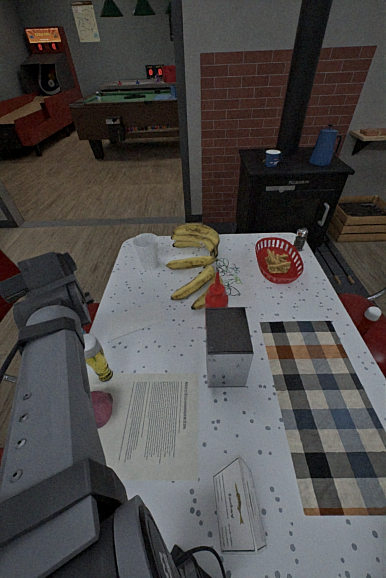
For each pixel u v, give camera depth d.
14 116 4.484
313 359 0.619
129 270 0.895
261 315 0.726
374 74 1.778
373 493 0.432
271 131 1.999
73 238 2.450
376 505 0.421
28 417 0.157
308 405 0.541
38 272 0.338
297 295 0.779
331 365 0.606
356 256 2.103
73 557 0.099
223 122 1.956
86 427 0.151
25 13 5.196
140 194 3.150
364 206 2.295
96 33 5.400
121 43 5.512
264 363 0.617
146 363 0.627
